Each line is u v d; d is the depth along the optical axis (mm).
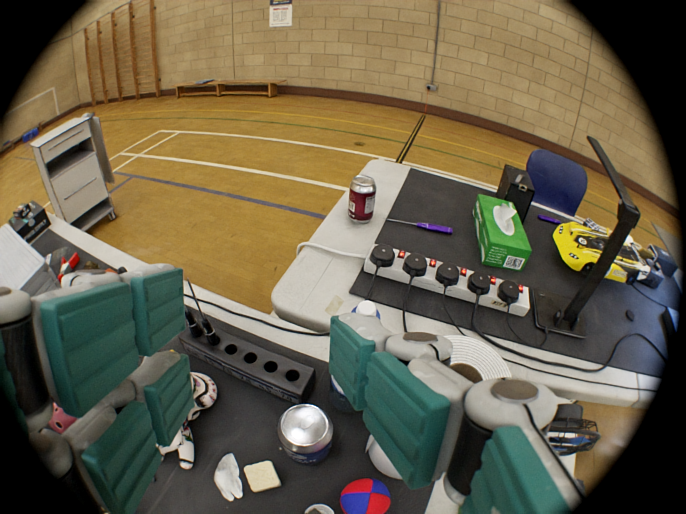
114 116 4964
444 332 573
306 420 337
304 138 3251
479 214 796
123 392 54
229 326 568
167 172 2690
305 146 3074
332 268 699
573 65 2781
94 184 1816
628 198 363
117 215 2158
